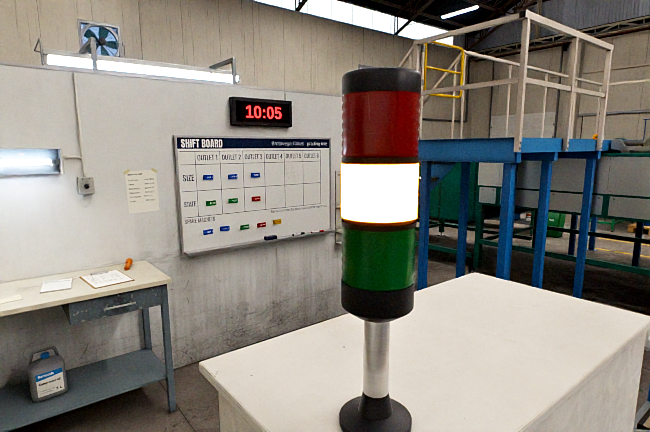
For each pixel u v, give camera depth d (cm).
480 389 41.2
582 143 403.9
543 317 58.6
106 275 263.9
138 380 265.7
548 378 43.1
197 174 317.3
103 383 262.5
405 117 29.5
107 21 1071.7
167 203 308.6
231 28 1277.1
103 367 281.9
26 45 976.6
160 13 1147.1
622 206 432.7
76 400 244.8
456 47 415.7
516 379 42.9
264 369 45.2
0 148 232.8
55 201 264.9
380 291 31.3
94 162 275.6
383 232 30.5
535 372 44.3
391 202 30.1
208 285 337.5
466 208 451.7
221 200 332.2
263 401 39.5
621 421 56.1
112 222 287.1
